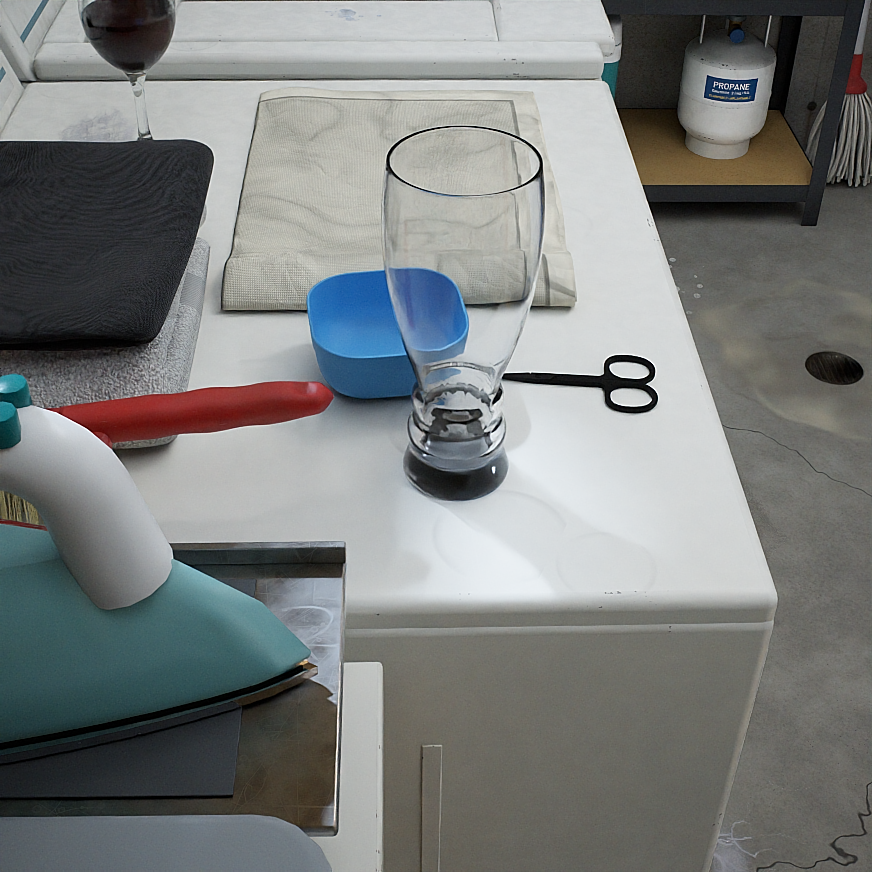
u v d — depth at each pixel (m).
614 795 0.775
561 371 0.832
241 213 0.984
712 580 0.684
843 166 2.943
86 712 0.486
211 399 0.683
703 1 2.515
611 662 0.698
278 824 0.454
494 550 0.700
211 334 0.861
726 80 2.728
